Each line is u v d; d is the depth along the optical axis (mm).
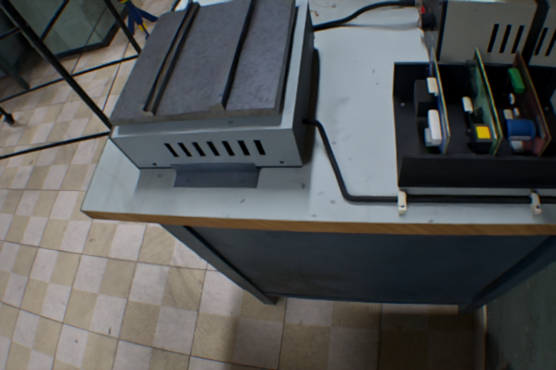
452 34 363
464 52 381
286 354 1051
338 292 870
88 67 2100
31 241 1513
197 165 427
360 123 427
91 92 1947
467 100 375
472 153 366
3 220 1636
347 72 472
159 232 1369
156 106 371
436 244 502
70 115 1896
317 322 1079
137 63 425
